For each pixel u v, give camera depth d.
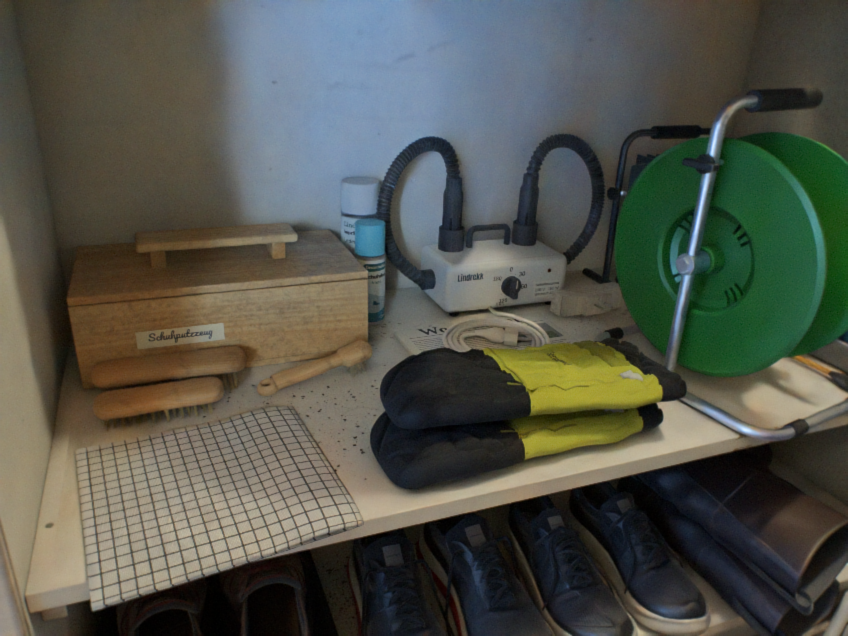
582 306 1.068
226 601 0.861
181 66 0.904
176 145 0.940
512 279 1.033
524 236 1.104
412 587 0.830
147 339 0.806
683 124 1.236
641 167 1.108
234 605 0.836
